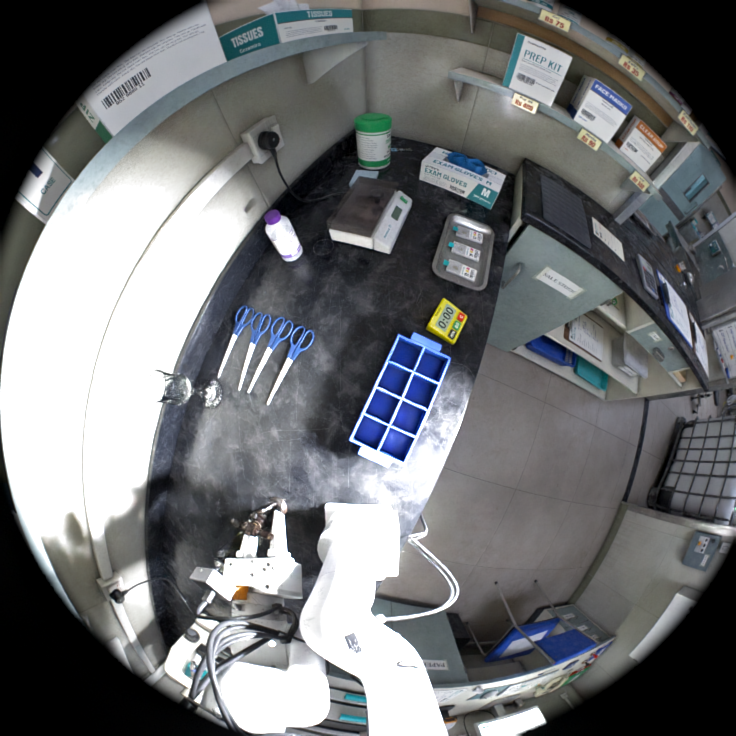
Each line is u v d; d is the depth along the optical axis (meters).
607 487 1.088
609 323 0.944
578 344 0.917
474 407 1.258
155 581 0.251
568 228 0.416
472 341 0.449
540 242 0.487
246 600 0.150
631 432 1.170
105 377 0.195
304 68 0.223
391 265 0.486
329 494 0.389
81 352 0.147
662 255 0.442
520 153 0.492
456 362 0.440
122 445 0.248
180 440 0.404
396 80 0.384
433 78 0.345
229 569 0.198
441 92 0.390
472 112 0.425
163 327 0.316
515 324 0.932
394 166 0.571
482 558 1.044
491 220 0.521
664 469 1.036
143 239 0.205
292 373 0.438
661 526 0.493
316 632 0.109
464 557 1.053
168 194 0.205
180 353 0.377
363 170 0.546
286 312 0.465
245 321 0.462
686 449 0.799
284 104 0.276
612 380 1.125
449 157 0.479
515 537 1.067
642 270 0.391
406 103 0.470
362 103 0.480
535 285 0.650
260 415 0.420
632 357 0.772
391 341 0.450
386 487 0.392
